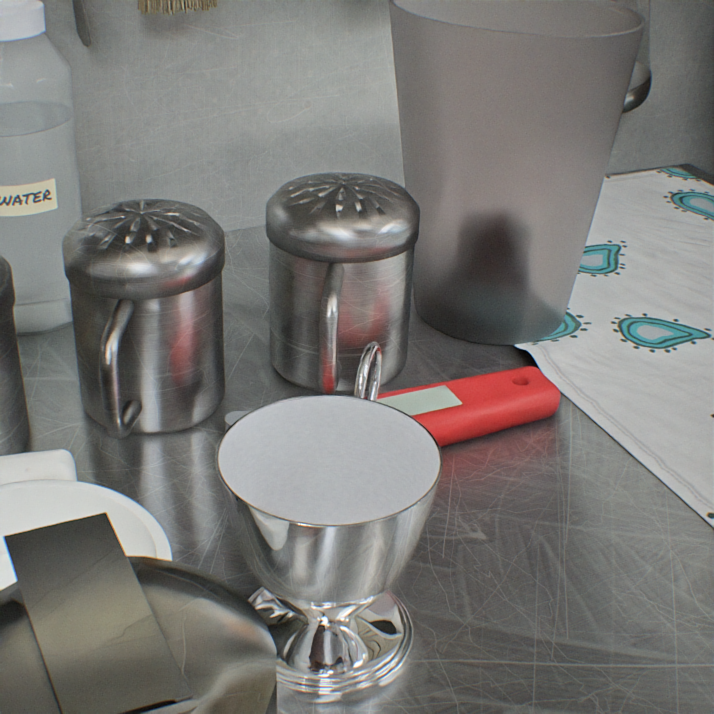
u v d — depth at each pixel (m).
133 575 0.184
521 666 0.367
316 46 0.731
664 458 0.475
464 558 0.416
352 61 0.748
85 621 0.173
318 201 0.484
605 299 0.608
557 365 0.541
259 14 0.701
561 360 0.544
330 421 0.369
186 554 0.414
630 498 0.451
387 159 0.800
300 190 0.495
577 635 0.380
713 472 0.465
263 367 0.536
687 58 0.877
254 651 0.172
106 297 0.445
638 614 0.389
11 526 0.315
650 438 0.488
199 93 0.711
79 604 0.177
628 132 0.888
